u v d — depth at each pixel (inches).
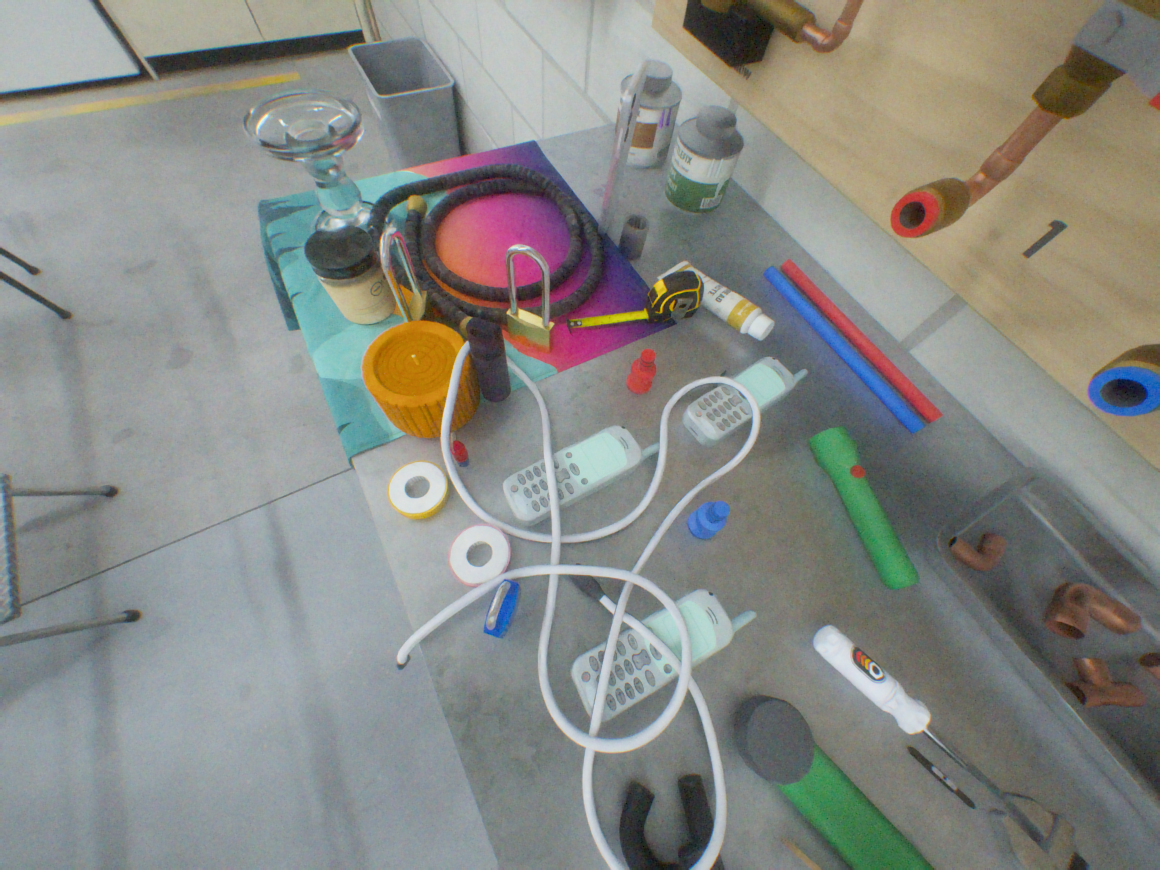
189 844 36.25
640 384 17.86
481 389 16.99
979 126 11.49
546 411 17.12
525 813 11.86
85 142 72.57
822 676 14.09
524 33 39.63
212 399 54.18
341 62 90.33
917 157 12.96
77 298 58.89
